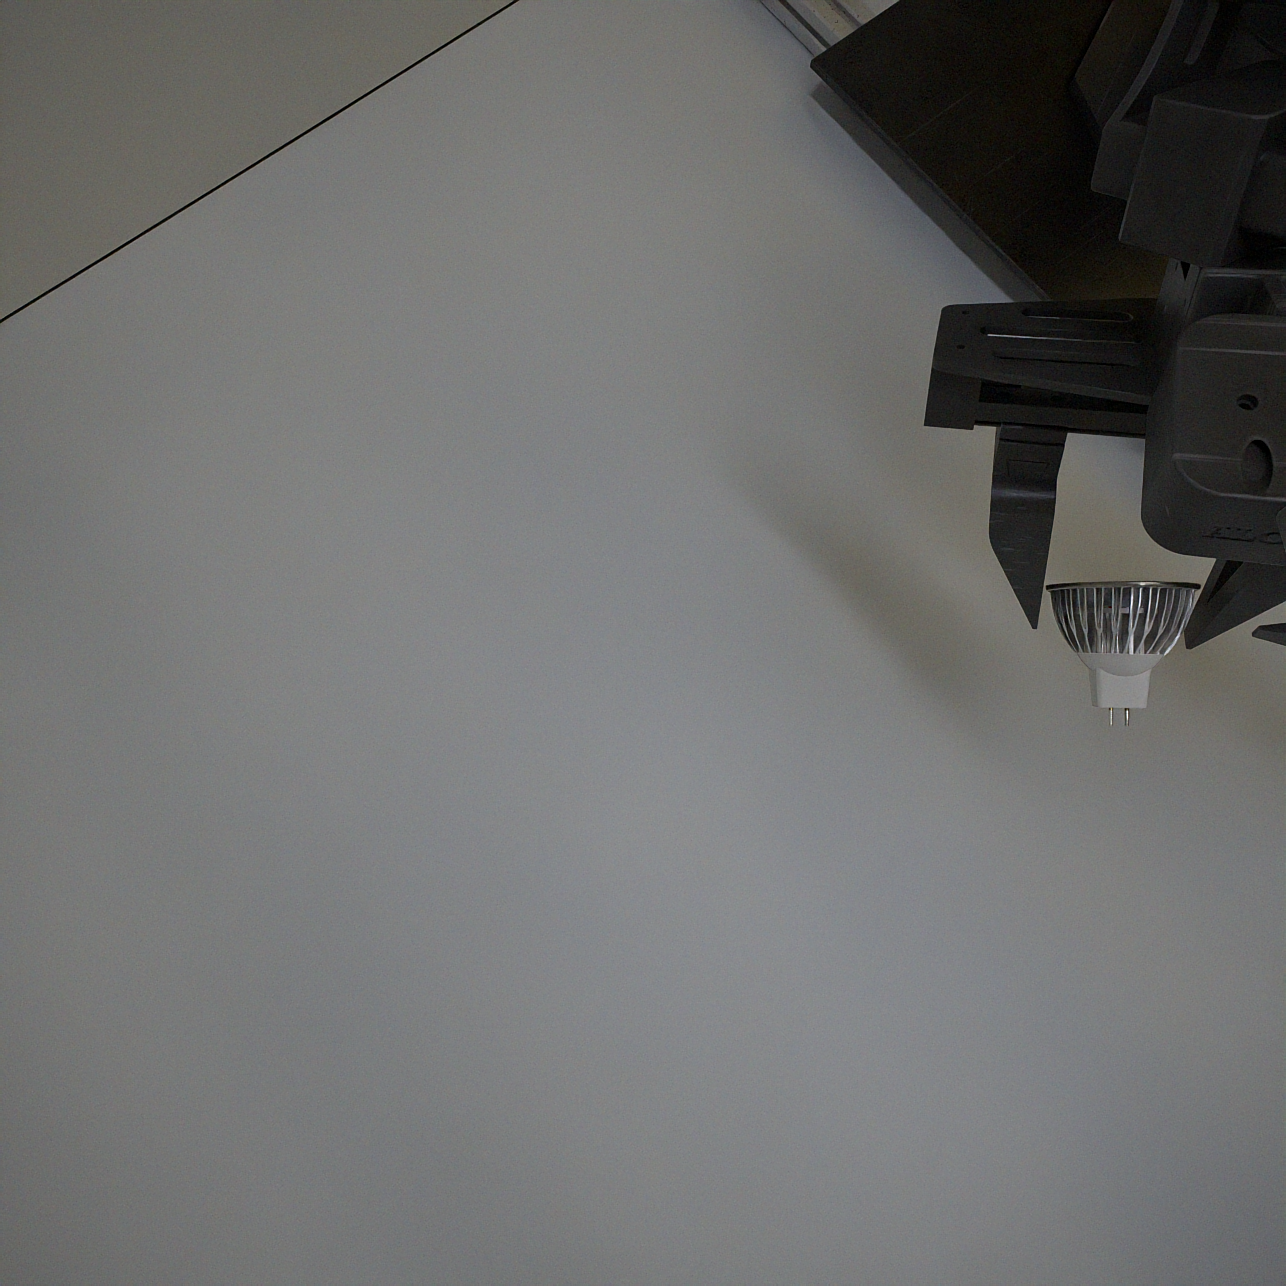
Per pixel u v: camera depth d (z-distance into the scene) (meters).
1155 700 0.550
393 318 0.616
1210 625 0.339
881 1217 0.488
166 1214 0.493
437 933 0.524
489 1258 0.486
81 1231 0.492
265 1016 0.516
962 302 0.613
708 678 0.557
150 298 0.622
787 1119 0.500
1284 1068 0.502
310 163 0.646
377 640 0.565
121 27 0.527
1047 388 0.278
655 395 0.601
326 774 0.546
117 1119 0.505
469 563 0.576
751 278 0.620
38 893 0.533
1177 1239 0.484
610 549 0.577
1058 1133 0.496
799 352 0.606
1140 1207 0.488
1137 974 0.514
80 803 0.545
